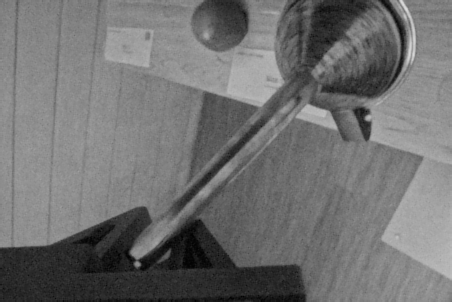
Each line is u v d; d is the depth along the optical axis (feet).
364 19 0.556
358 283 4.379
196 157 6.198
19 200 3.877
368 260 4.265
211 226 6.108
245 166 0.426
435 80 1.484
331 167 4.489
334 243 4.556
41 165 3.950
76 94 3.998
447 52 1.444
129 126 4.825
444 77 1.460
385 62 0.583
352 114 0.720
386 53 0.574
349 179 4.339
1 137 3.481
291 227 4.989
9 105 3.436
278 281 0.222
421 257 3.812
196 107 5.837
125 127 4.773
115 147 4.753
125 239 0.343
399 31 0.587
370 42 0.561
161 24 2.688
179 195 0.370
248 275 0.229
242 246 5.660
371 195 4.170
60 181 4.233
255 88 2.130
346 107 0.681
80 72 3.940
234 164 0.409
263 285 0.221
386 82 0.618
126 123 4.762
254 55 2.111
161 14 2.677
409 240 3.883
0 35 3.150
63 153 4.132
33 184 3.950
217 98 5.723
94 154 4.504
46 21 3.437
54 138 3.968
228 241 5.863
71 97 3.960
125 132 4.805
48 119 3.825
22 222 4.001
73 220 4.604
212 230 6.101
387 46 0.569
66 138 4.094
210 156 5.959
